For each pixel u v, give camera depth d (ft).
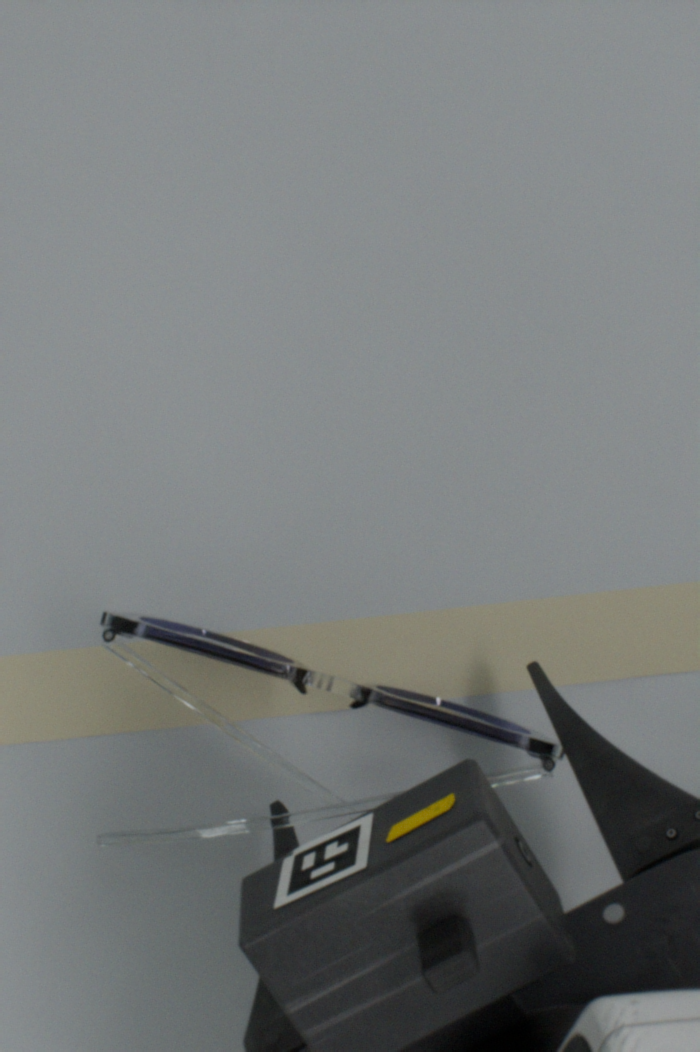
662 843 1.684
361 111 2.040
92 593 2.040
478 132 2.040
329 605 2.040
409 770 2.040
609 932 1.619
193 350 2.040
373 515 2.040
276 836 1.919
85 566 2.040
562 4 2.040
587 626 2.039
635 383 2.040
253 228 2.040
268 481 2.040
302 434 2.040
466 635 2.039
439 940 1.414
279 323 2.040
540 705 2.040
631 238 2.040
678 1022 1.329
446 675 2.039
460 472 2.040
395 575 2.040
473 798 1.439
